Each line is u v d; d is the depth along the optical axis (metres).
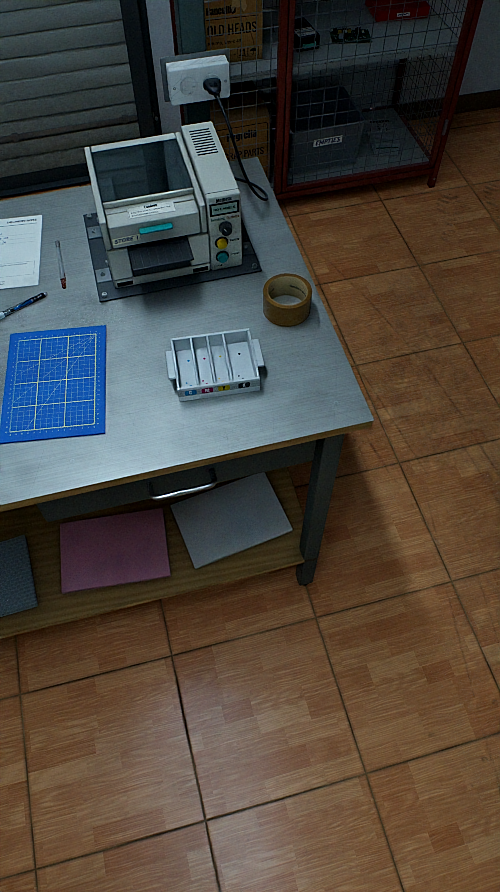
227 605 1.801
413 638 1.748
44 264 1.303
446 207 2.680
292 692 1.678
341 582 1.833
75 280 1.279
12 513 1.733
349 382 1.141
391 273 2.477
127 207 1.164
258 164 1.469
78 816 1.531
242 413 1.108
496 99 3.025
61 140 2.618
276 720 1.642
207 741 1.617
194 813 1.533
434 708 1.653
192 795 1.553
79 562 1.646
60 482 1.040
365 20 2.358
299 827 1.516
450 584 1.827
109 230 1.143
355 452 2.058
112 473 1.048
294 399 1.122
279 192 2.572
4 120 2.493
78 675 1.704
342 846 1.494
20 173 2.692
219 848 1.494
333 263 2.508
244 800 1.547
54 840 1.504
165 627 1.770
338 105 2.710
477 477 2.007
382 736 1.620
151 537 1.680
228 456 1.076
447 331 2.322
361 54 2.196
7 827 1.518
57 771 1.582
